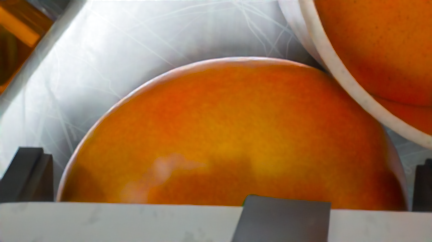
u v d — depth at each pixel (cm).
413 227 16.7
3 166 28.3
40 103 28.0
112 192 22.7
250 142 22.6
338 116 23.1
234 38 27.9
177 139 22.6
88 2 27.7
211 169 22.4
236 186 22.5
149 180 22.6
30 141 28.2
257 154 22.5
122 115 23.7
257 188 22.5
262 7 27.8
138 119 23.2
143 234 16.1
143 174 22.6
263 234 15.6
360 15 27.7
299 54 27.9
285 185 22.4
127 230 16.2
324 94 23.3
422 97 27.5
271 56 27.9
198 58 27.9
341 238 16.2
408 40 27.8
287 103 22.9
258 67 23.8
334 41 27.7
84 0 27.7
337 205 22.6
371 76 27.7
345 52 27.7
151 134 22.9
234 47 27.9
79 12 27.7
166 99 23.2
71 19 27.8
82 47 27.8
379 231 16.5
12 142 28.2
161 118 23.0
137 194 22.6
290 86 23.3
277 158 22.4
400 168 24.1
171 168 22.5
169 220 16.7
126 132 23.2
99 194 22.9
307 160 22.5
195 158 22.4
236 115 22.7
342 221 16.8
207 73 23.6
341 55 27.6
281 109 22.8
